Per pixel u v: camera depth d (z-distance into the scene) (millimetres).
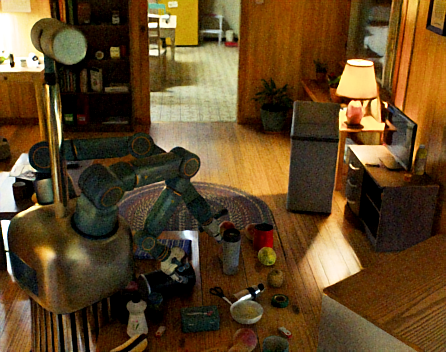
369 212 4482
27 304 3509
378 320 2147
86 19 5998
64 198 2005
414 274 2437
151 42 10948
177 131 6476
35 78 5782
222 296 2331
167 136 6318
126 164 1944
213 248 2682
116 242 2002
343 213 4720
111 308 2151
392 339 2103
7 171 5344
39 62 5998
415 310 2209
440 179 4097
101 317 2127
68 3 5877
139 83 6505
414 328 2109
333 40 6471
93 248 1947
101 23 6099
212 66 9454
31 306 2167
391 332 2099
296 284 3770
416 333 2084
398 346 2088
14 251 2028
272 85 6411
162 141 6170
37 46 1842
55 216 2034
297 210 4748
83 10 5952
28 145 5971
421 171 4151
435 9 4150
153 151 2169
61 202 2005
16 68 5811
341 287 2337
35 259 1923
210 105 7428
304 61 6538
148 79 6484
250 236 2727
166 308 2258
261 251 2547
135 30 6285
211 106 7388
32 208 2099
